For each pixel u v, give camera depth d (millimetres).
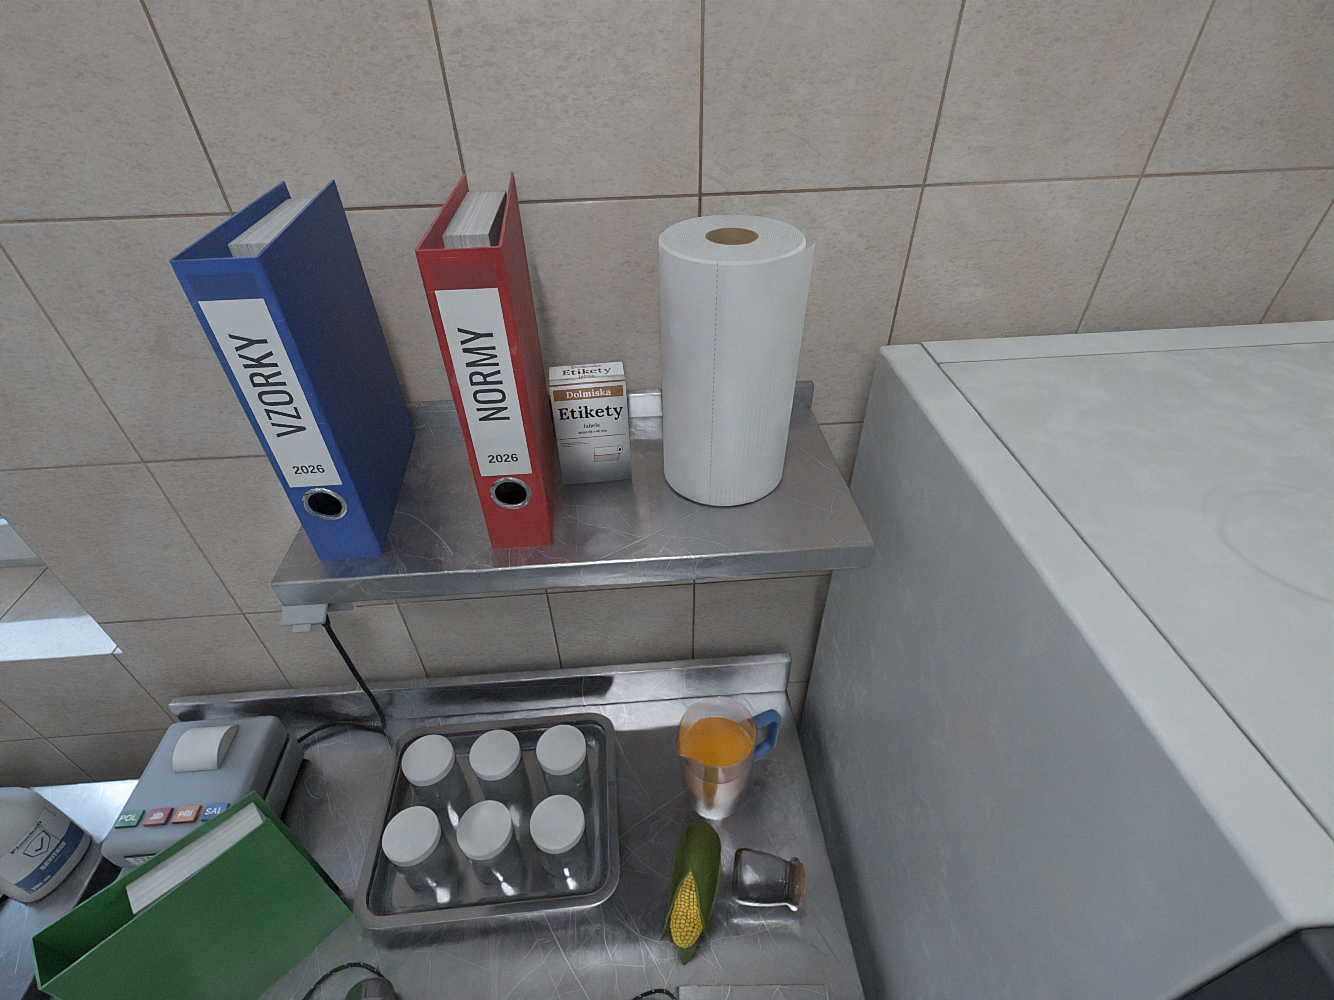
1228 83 586
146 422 722
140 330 657
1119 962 372
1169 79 580
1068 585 411
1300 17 558
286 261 445
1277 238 681
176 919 624
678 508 614
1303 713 340
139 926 597
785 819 902
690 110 568
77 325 649
